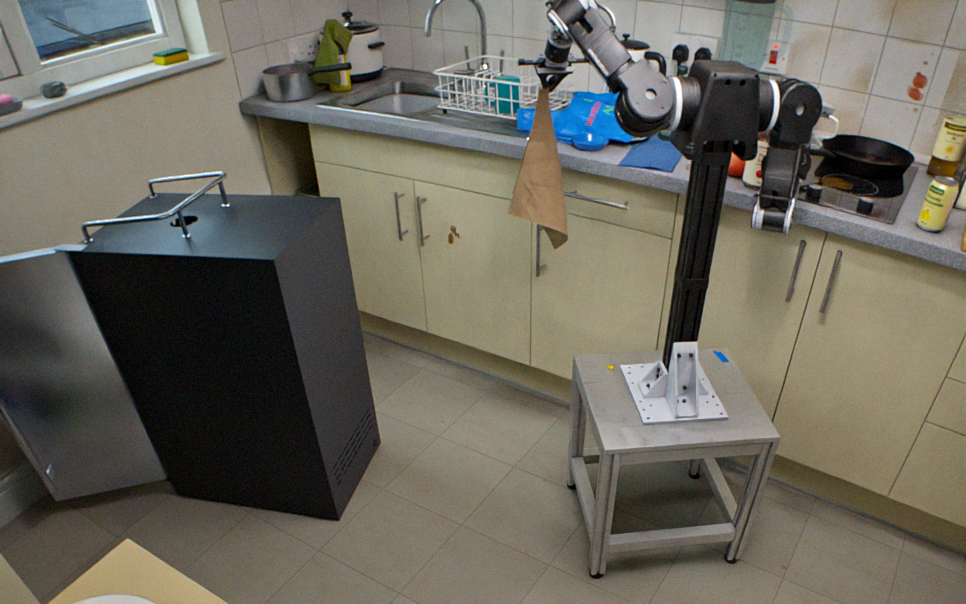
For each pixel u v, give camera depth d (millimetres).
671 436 1654
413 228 2275
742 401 1757
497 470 2270
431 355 2730
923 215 1496
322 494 2030
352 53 2280
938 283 1543
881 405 1822
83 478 2038
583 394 1812
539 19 2144
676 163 1747
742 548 1961
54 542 2039
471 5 2220
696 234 1437
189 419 1908
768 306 1818
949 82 1694
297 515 2126
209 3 1996
